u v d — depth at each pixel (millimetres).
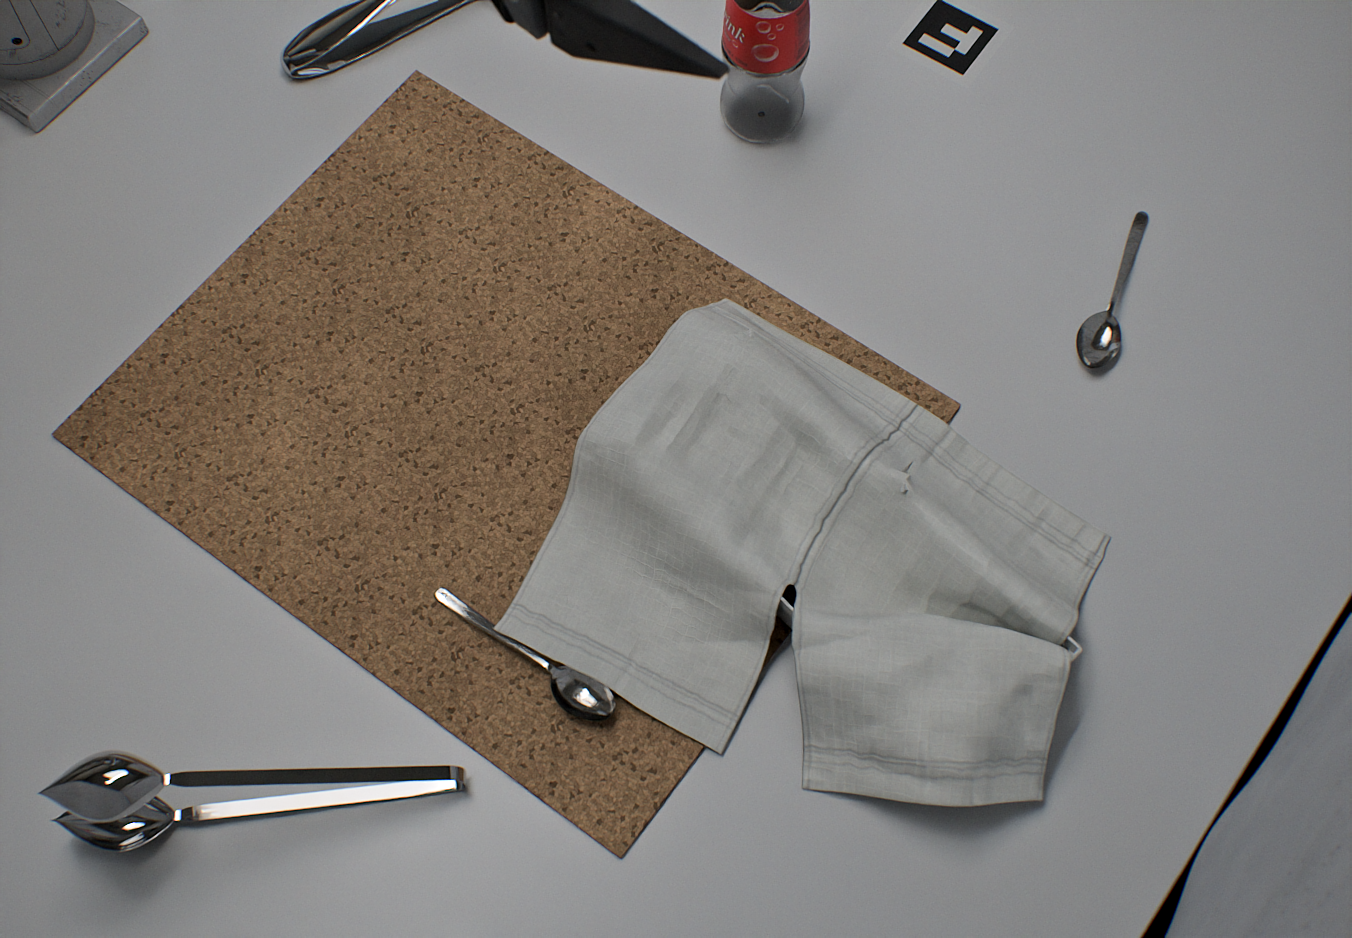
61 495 1074
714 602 1016
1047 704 963
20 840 979
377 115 1196
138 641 1031
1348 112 1195
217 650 1028
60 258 1151
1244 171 1174
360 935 954
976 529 1038
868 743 969
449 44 1228
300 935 954
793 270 1142
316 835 978
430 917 958
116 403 1098
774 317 1122
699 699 1006
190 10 1244
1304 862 707
